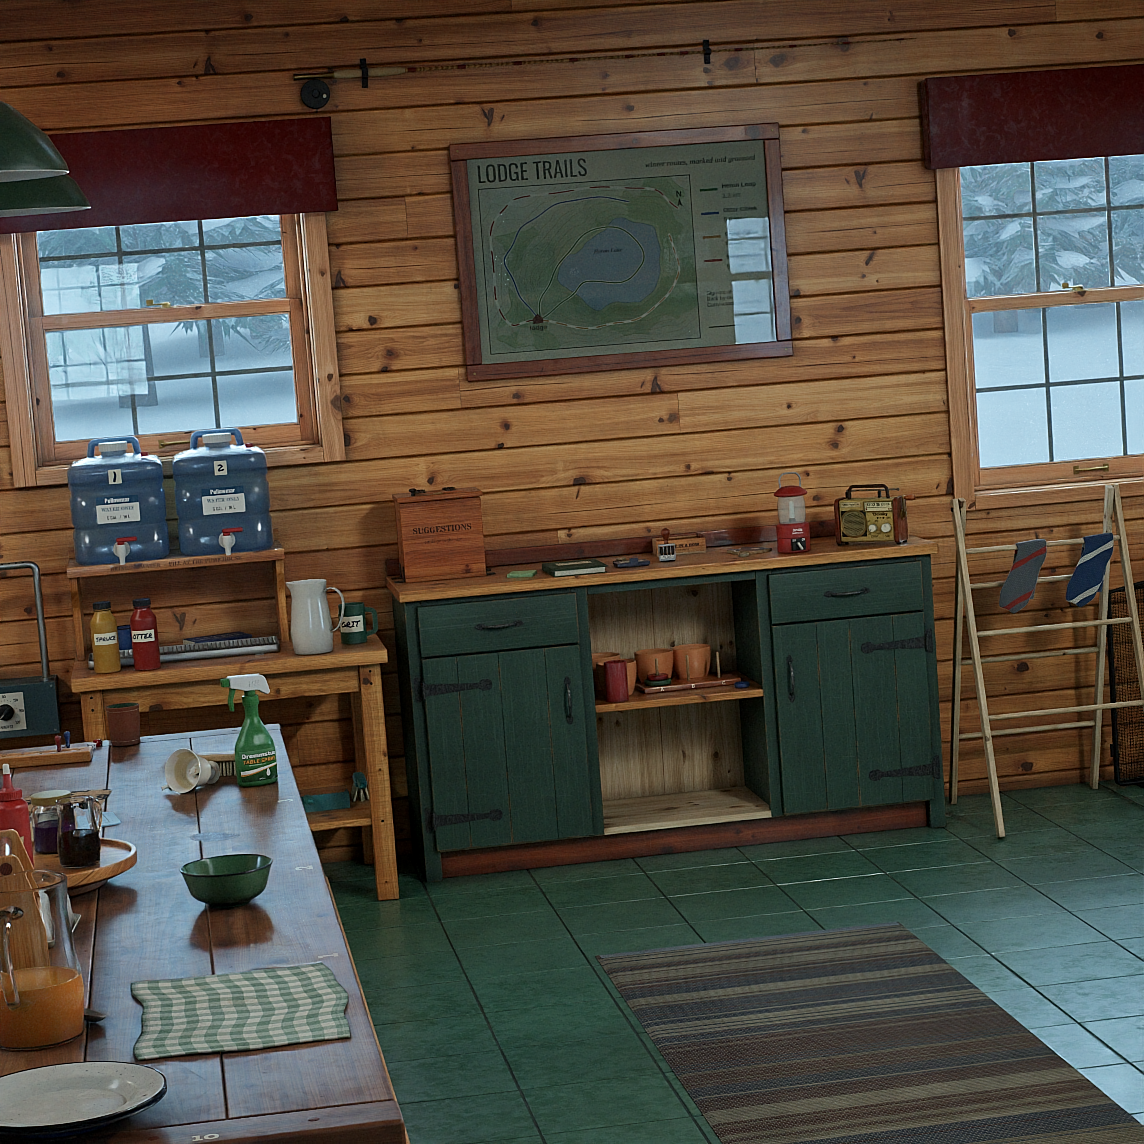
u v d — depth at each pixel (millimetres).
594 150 8023
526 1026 6214
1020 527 8375
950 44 8183
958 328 8257
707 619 8234
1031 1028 5910
